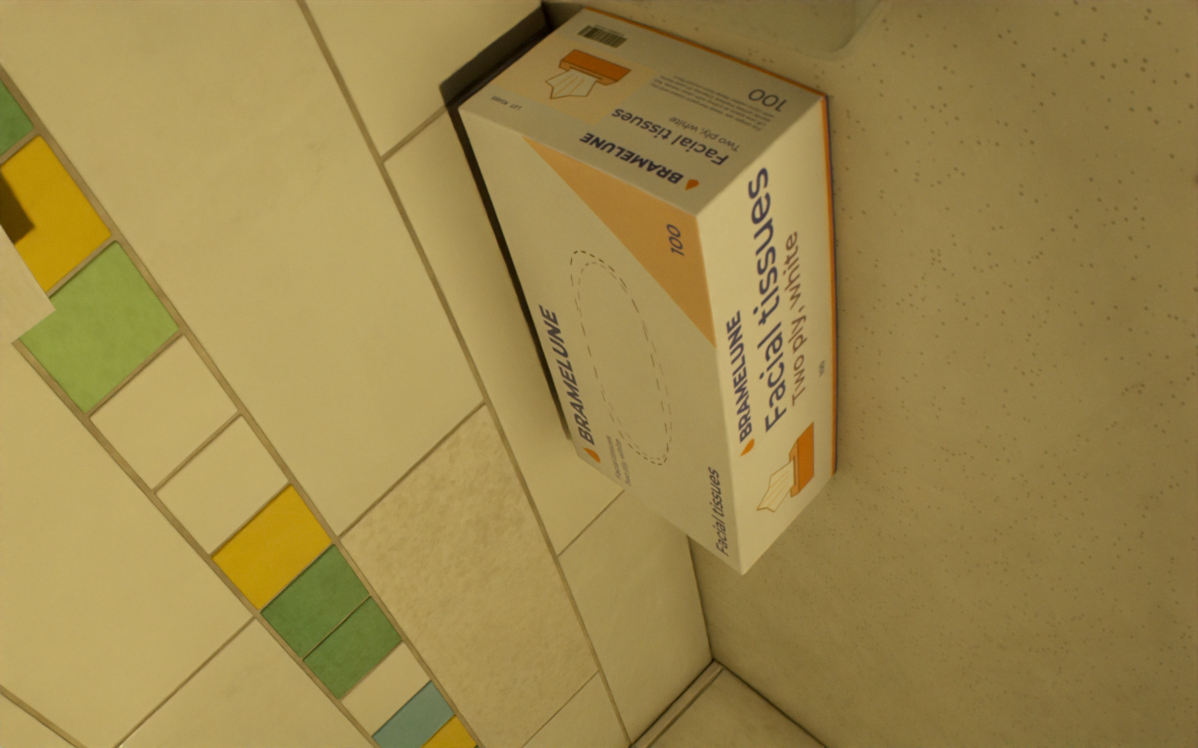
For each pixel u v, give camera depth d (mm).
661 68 363
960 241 327
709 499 472
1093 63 229
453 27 399
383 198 427
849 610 607
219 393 434
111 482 426
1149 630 370
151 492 443
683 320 377
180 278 394
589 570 678
